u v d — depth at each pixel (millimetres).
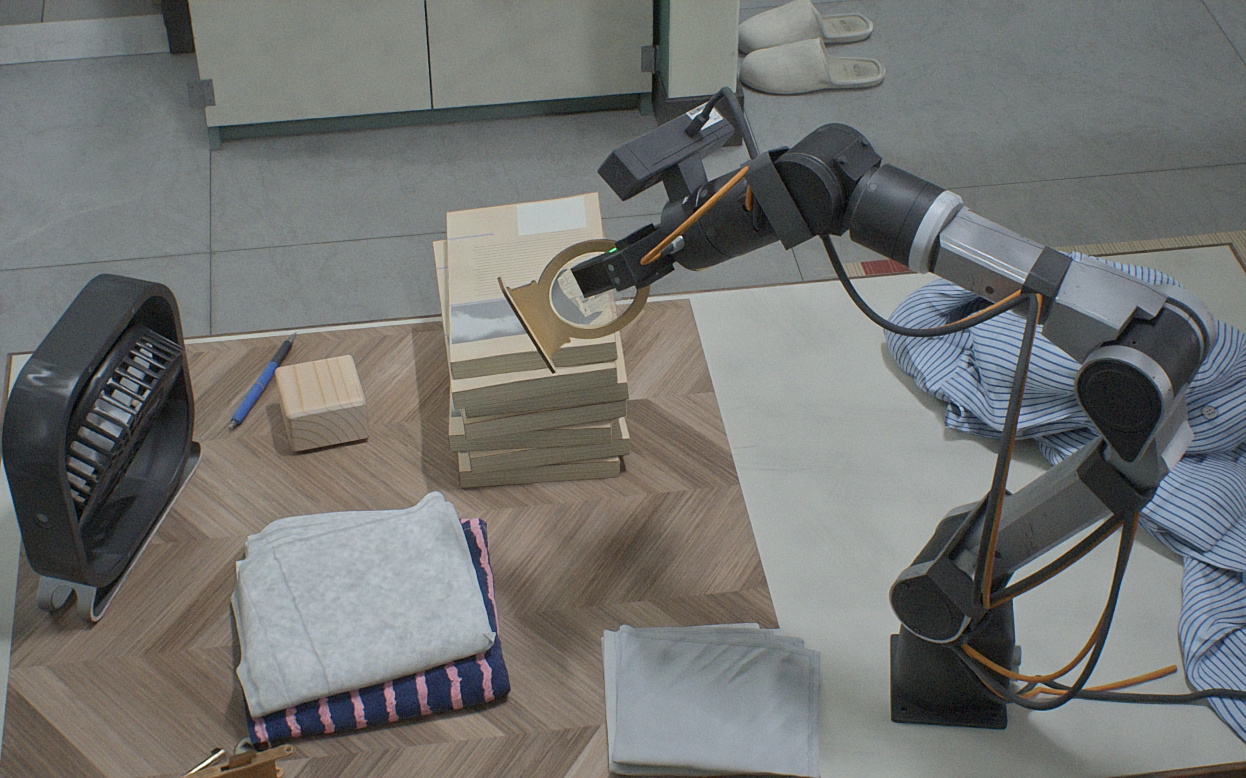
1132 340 1370
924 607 1584
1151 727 1661
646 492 1857
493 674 1663
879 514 1840
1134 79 3723
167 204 3430
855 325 2035
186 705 1672
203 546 1805
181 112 3632
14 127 3595
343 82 3477
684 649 1707
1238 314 2050
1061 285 1388
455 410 1852
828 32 3808
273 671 1632
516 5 3433
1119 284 1392
